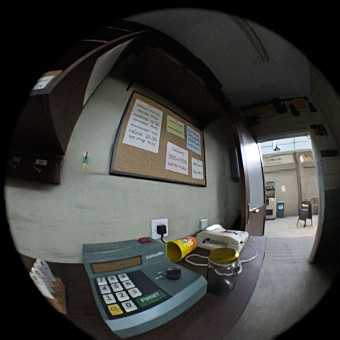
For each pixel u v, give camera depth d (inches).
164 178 18.76
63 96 2.32
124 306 2.81
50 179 5.93
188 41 18.98
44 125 2.30
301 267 24.13
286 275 26.15
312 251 24.60
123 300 3.39
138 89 15.53
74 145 8.73
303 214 83.65
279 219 145.24
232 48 19.27
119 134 13.09
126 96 13.86
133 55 12.57
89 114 9.68
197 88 17.94
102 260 5.62
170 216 19.76
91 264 4.81
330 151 20.10
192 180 24.63
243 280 7.52
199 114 27.15
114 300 3.02
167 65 11.76
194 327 2.74
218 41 16.71
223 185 38.67
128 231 13.71
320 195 28.47
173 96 20.47
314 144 29.60
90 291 3.93
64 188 7.83
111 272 5.82
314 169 114.87
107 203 12.08
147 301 3.75
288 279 22.45
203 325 2.87
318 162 28.79
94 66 3.25
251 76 35.11
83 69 2.19
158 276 6.87
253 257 11.44
